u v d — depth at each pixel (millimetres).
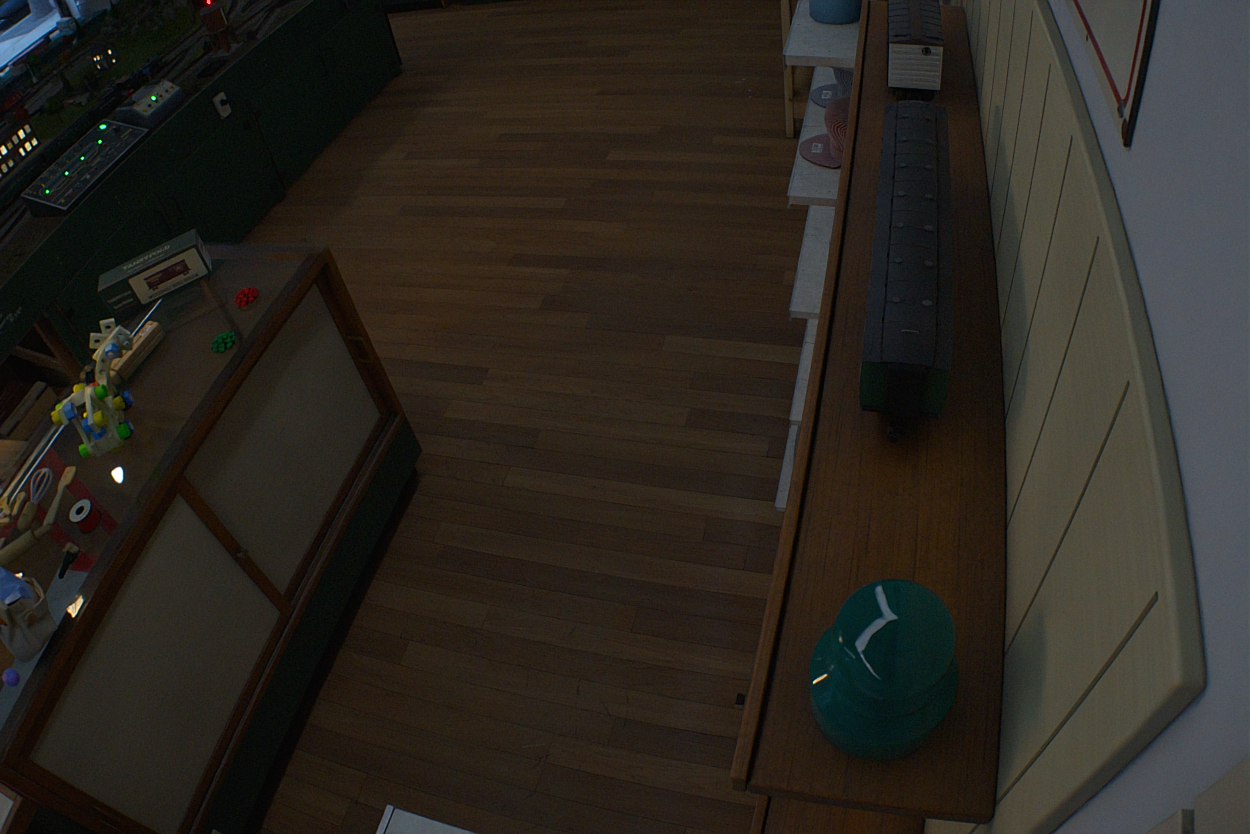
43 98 4032
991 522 562
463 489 2719
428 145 4341
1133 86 335
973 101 950
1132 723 249
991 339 679
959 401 639
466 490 2715
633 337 3100
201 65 3764
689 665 2211
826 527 580
